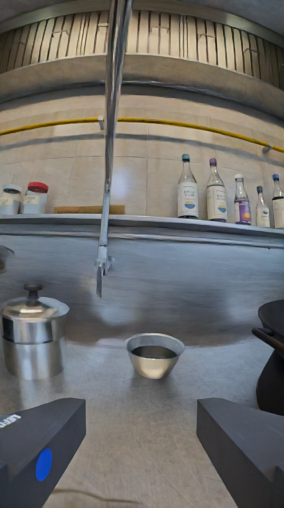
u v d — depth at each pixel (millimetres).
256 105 668
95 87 673
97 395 242
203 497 67
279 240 578
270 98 589
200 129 605
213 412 60
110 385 274
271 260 572
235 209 566
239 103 686
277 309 319
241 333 552
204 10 372
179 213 549
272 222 636
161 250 566
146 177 637
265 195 643
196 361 364
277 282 567
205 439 56
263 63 480
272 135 677
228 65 515
